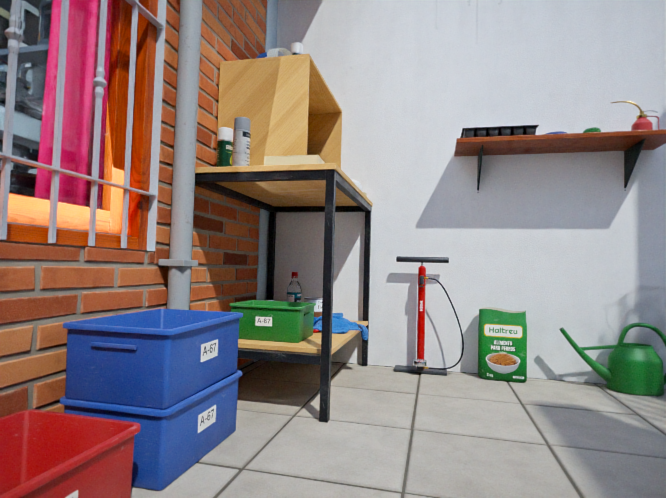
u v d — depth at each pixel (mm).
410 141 2264
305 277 2363
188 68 1472
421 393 1763
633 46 2037
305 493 963
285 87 1746
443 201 2209
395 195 2269
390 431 1341
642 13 2035
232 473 1048
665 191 1976
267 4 2335
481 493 983
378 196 2290
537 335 2073
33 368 1003
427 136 2245
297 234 2386
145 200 1424
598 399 1743
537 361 2067
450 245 2190
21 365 974
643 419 1526
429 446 1235
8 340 942
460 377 2041
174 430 993
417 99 2267
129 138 1317
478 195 2170
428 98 2253
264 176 1494
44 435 916
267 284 2366
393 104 2296
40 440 918
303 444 1226
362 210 2261
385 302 2253
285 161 1526
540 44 2136
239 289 2055
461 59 2223
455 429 1373
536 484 1033
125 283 1298
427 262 2143
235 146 1564
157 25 1453
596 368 1901
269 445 1213
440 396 1726
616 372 1863
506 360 1984
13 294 958
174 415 991
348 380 1933
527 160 2123
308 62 1728
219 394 1199
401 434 1319
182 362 1017
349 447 1213
